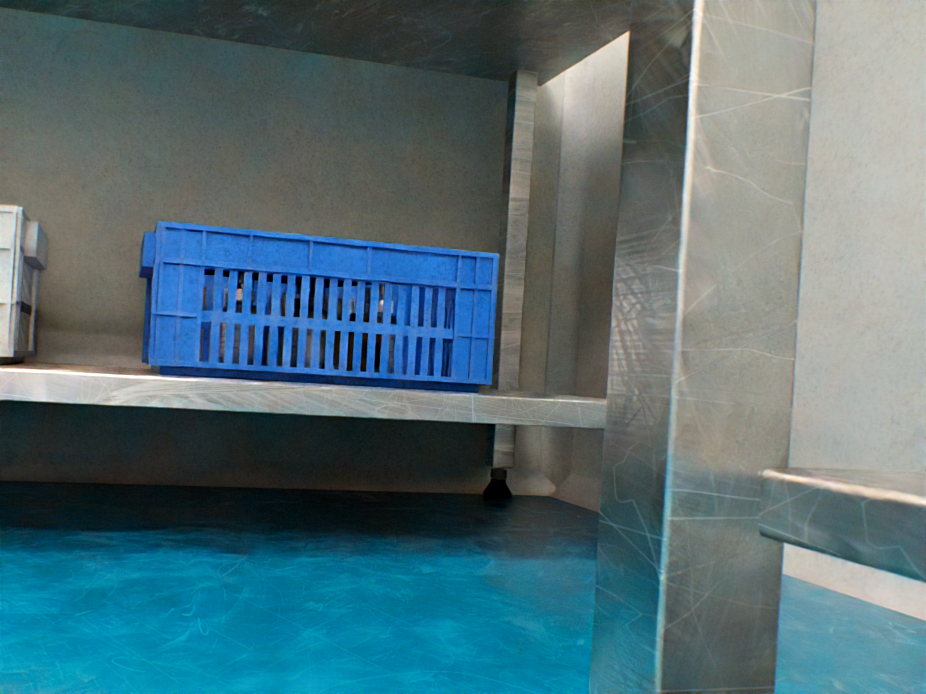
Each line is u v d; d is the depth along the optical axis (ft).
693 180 0.903
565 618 2.747
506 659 2.313
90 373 3.122
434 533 4.058
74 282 5.049
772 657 0.933
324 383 3.791
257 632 2.411
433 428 5.570
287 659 2.207
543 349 5.740
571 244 5.733
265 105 5.292
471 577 3.223
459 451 5.613
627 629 0.955
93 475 5.039
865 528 0.796
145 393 3.162
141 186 5.129
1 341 3.454
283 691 1.990
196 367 3.620
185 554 3.309
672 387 0.905
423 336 3.862
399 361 3.838
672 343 0.908
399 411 3.386
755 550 0.926
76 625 2.374
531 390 5.724
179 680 2.018
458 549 3.723
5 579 2.797
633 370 0.973
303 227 5.357
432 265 3.871
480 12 4.548
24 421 4.995
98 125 5.068
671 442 0.903
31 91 4.980
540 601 2.938
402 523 4.271
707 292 0.909
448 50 5.111
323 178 5.382
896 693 2.235
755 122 0.919
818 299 3.739
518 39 4.879
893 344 3.365
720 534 0.916
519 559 3.595
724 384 0.915
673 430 0.903
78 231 5.050
